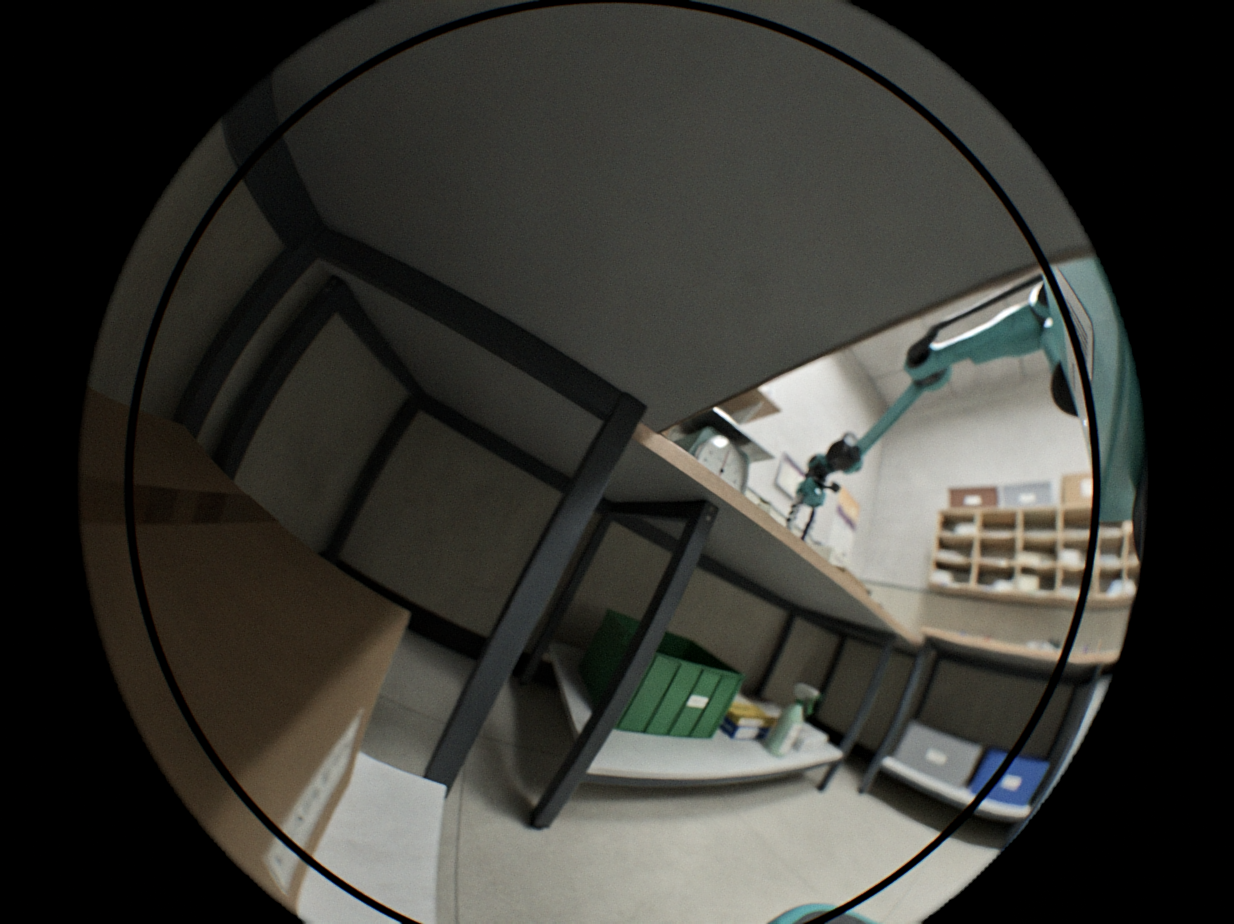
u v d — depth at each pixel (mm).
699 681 624
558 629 966
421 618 800
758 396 1100
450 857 206
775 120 59
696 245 138
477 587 885
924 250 69
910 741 633
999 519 867
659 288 180
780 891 223
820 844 368
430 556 840
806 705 1444
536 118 89
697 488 467
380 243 228
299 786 52
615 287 196
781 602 1275
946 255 63
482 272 234
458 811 304
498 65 57
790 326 156
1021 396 864
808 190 81
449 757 228
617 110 78
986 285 57
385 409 727
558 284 216
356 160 117
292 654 83
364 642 130
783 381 1482
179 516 68
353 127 83
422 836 137
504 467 946
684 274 160
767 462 1373
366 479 727
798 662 1408
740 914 176
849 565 995
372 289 304
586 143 99
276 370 266
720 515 542
